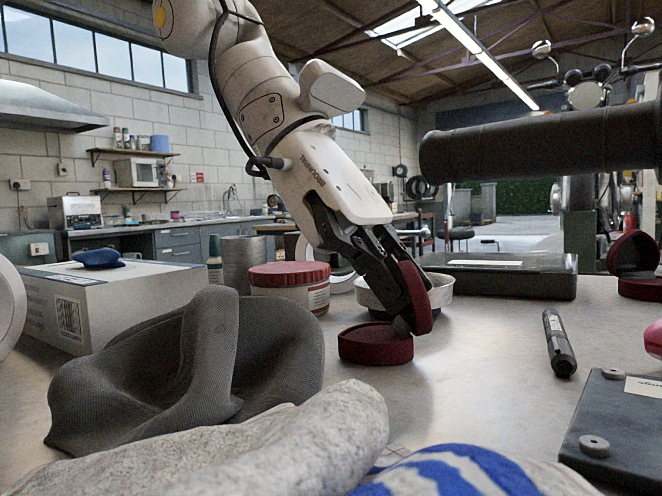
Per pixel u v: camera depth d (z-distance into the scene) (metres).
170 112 5.059
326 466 0.116
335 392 0.164
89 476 0.164
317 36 6.354
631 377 0.270
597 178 2.639
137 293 0.394
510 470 0.114
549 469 0.129
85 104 4.252
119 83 4.538
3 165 3.689
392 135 10.053
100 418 0.246
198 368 0.241
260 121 0.384
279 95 0.384
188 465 0.158
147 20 4.801
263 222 5.536
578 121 0.217
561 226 2.865
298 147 0.360
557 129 0.222
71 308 0.382
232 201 5.892
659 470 0.181
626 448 0.197
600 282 0.586
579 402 0.243
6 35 3.801
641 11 7.712
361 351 0.333
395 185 10.227
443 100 10.768
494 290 0.537
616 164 0.213
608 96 2.559
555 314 0.394
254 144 0.398
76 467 0.180
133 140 4.540
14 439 0.249
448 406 0.262
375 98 9.329
